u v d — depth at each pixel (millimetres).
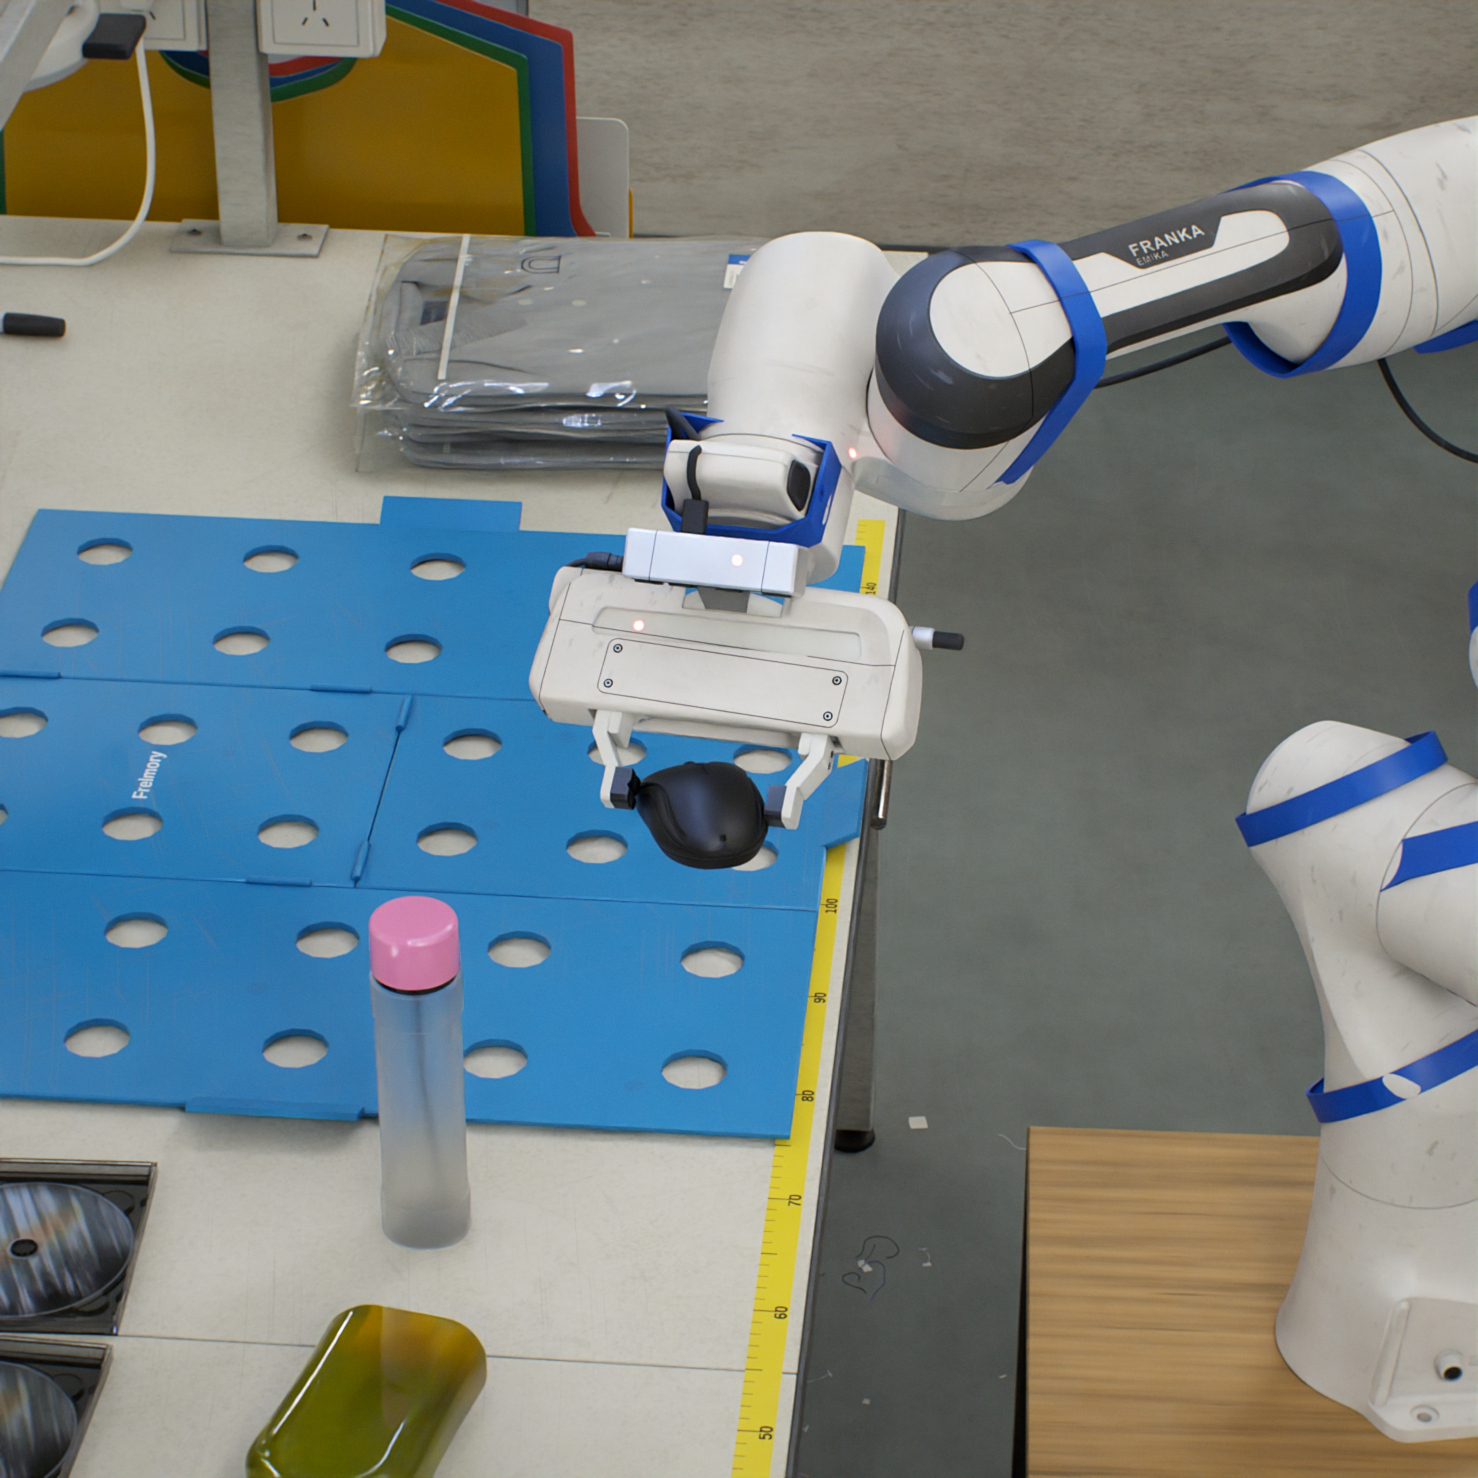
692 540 2210
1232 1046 4072
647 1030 2606
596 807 2814
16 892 2726
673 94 5265
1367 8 5138
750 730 2263
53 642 3001
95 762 2856
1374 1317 2545
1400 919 2415
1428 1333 2546
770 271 2301
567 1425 2316
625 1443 2304
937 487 2289
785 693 2233
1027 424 2219
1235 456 5060
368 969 2658
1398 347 2358
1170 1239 2714
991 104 5239
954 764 4487
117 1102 2547
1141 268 2237
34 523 3127
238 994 2635
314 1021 2612
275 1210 2470
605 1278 2421
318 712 2911
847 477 2282
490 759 2862
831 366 2280
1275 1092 4012
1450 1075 2476
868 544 3126
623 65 5250
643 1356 2364
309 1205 2474
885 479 2313
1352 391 5201
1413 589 4800
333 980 2648
